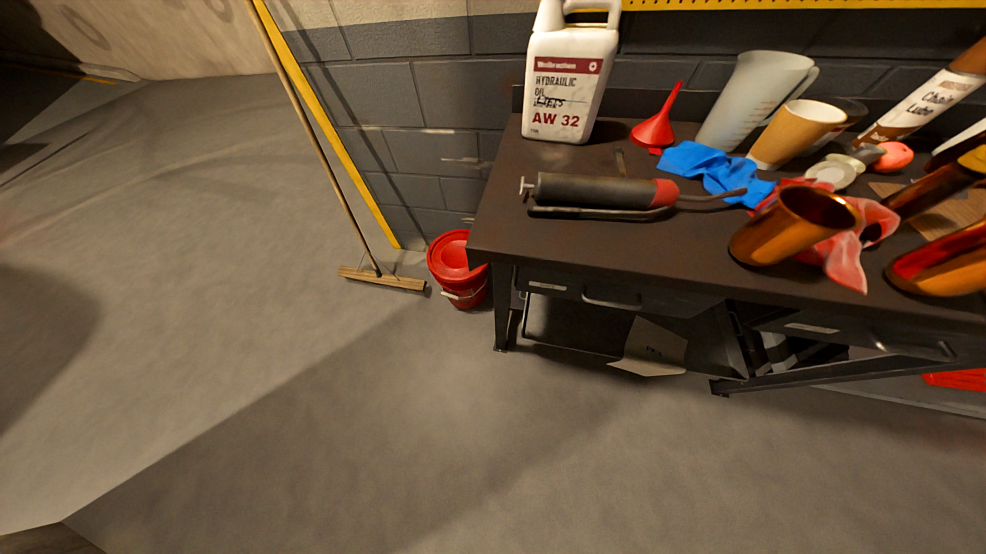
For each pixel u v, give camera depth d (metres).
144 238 1.934
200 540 0.880
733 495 0.843
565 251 0.423
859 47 0.456
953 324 0.318
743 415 0.972
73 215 2.240
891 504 0.787
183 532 0.896
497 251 0.435
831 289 0.347
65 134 3.611
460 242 1.135
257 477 0.983
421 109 0.788
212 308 1.481
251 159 2.511
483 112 0.753
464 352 1.217
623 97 0.621
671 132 0.556
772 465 0.877
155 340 1.385
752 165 0.469
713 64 0.534
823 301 0.342
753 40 0.487
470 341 1.246
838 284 0.350
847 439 0.896
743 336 0.953
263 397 1.163
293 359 1.260
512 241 0.444
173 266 1.719
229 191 2.206
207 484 0.979
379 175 1.089
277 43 0.698
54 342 1.432
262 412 1.125
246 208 2.031
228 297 1.519
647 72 0.576
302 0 0.600
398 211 1.284
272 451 1.033
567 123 0.560
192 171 2.495
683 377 1.072
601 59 0.443
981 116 0.479
